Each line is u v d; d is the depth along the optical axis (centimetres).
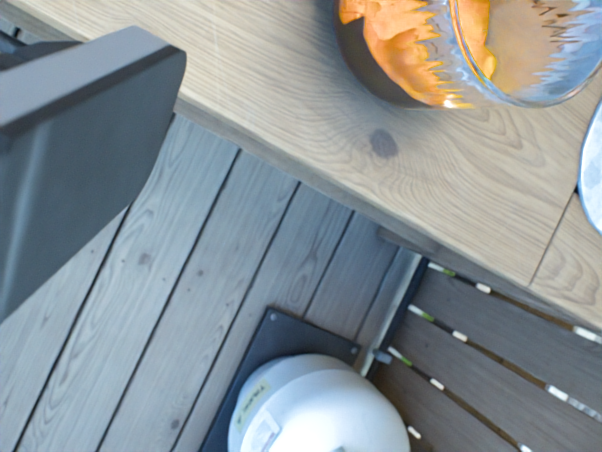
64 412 112.9
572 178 35.9
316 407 99.5
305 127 28.7
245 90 27.2
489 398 105.0
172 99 7.9
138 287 114.0
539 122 34.1
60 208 5.9
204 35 26.1
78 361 112.2
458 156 32.4
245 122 27.5
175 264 116.0
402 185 31.4
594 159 35.9
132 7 24.7
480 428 104.0
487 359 108.8
